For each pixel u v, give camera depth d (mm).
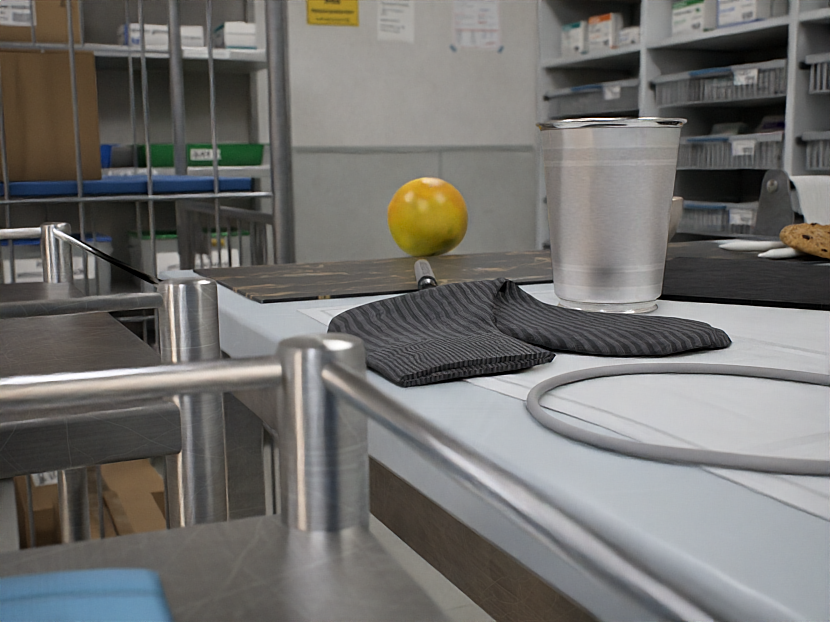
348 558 220
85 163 1280
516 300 507
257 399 677
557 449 301
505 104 3933
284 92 1321
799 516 242
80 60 1261
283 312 588
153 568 216
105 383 222
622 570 116
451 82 3826
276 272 782
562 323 469
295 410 234
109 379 222
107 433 356
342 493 237
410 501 440
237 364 232
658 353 432
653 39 3321
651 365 400
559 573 265
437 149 3836
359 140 3706
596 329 453
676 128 544
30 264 2956
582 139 535
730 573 210
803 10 2708
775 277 685
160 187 1288
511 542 288
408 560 2382
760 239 1036
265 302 625
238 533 236
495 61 3891
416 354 404
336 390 222
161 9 3358
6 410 216
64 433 350
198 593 203
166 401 370
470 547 387
